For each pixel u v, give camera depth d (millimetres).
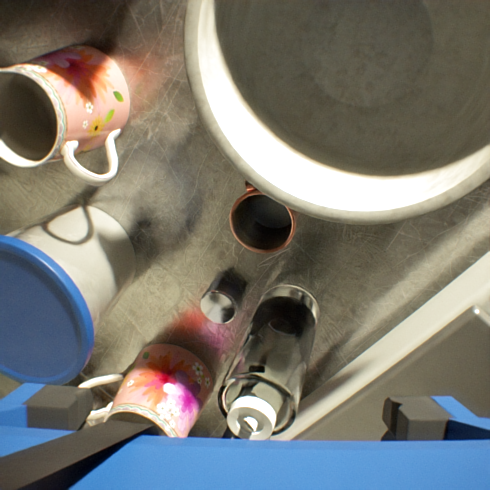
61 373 400
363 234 416
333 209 322
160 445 60
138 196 453
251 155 330
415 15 337
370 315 445
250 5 331
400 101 362
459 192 297
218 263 461
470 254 400
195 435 561
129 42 397
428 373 368
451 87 338
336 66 365
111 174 369
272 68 361
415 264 415
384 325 446
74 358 389
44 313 377
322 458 58
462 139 319
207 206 440
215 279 469
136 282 493
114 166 379
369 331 452
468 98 327
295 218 393
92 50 397
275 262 446
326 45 361
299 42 363
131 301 504
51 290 366
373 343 456
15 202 490
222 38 320
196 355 512
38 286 368
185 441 63
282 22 351
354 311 447
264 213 429
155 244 469
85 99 363
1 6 409
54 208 481
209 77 315
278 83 365
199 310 488
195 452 59
